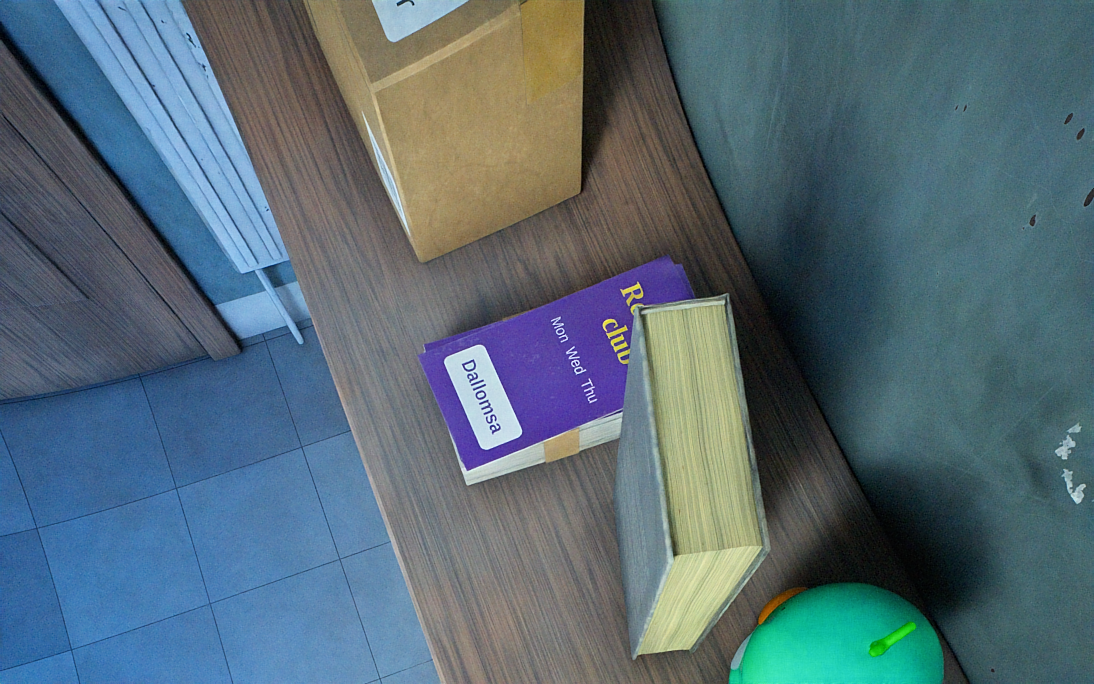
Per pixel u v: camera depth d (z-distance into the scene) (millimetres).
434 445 499
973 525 394
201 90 1101
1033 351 329
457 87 443
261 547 1422
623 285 485
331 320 526
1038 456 341
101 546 1436
